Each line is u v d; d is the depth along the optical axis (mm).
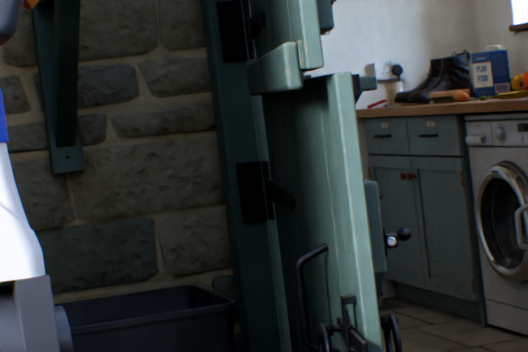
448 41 6052
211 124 2562
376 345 1614
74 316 2393
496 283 4918
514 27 5663
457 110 4898
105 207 2510
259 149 2547
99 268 2506
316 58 1588
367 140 5911
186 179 2553
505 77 5195
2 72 2455
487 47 5725
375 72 5929
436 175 5256
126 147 2523
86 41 2488
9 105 2457
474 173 4974
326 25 1620
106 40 2499
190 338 2161
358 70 5931
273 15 1983
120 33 2505
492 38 5928
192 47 2557
